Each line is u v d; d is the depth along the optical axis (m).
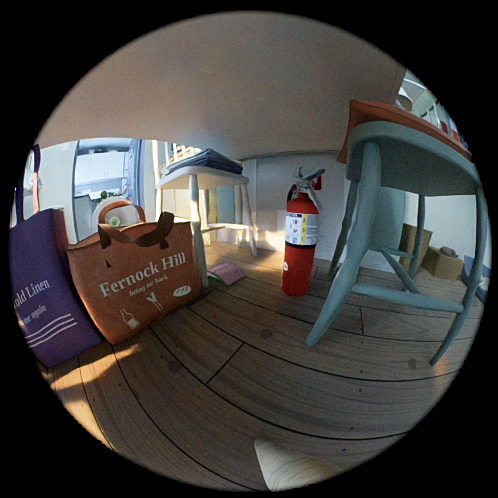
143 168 1.286
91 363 0.111
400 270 0.215
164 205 1.394
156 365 0.192
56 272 0.095
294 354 0.243
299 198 0.369
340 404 0.110
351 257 0.186
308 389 0.160
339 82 0.101
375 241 0.567
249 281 0.554
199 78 0.126
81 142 0.866
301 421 0.100
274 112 0.280
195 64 0.082
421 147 0.053
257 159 0.789
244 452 0.052
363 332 0.256
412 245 0.449
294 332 0.305
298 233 0.383
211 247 0.999
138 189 1.552
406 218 0.600
